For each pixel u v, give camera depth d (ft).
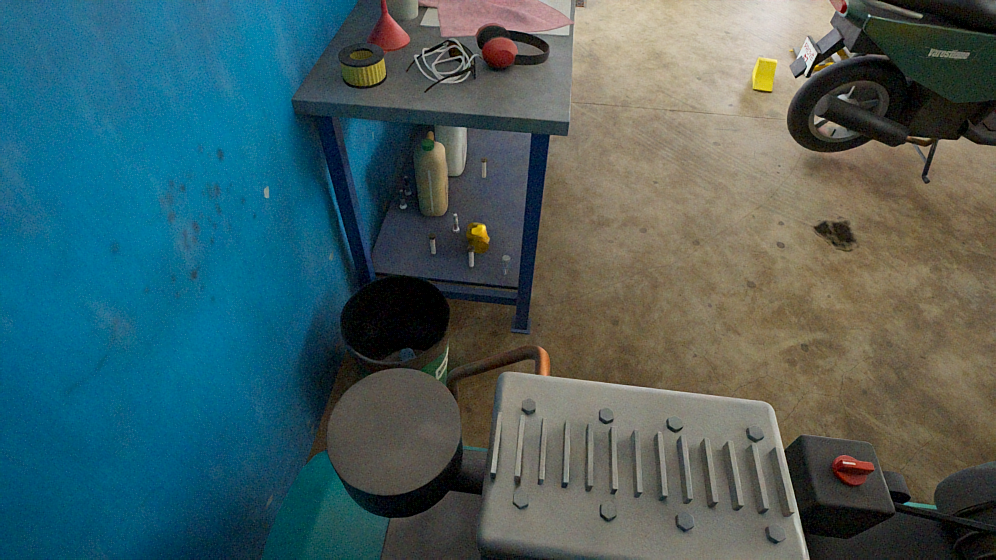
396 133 7.095
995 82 6.747
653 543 1.495
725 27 11.311
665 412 1.756
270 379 4.199
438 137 6.530
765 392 5.668
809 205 7.628
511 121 3.944
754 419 1.743
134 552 2.824
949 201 7.723
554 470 1.627
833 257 6.966
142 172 2.603
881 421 5.463
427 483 1.540
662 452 1.617
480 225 6.130
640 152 8.401
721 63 10.292
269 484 4.373
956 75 6.747
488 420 5.429
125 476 2.701
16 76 1.928
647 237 7.169
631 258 6.915
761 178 8.014
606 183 7.895
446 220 6.464
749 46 10.764
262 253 3.866
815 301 6.483
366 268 5.647
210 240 3.219
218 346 3.423
